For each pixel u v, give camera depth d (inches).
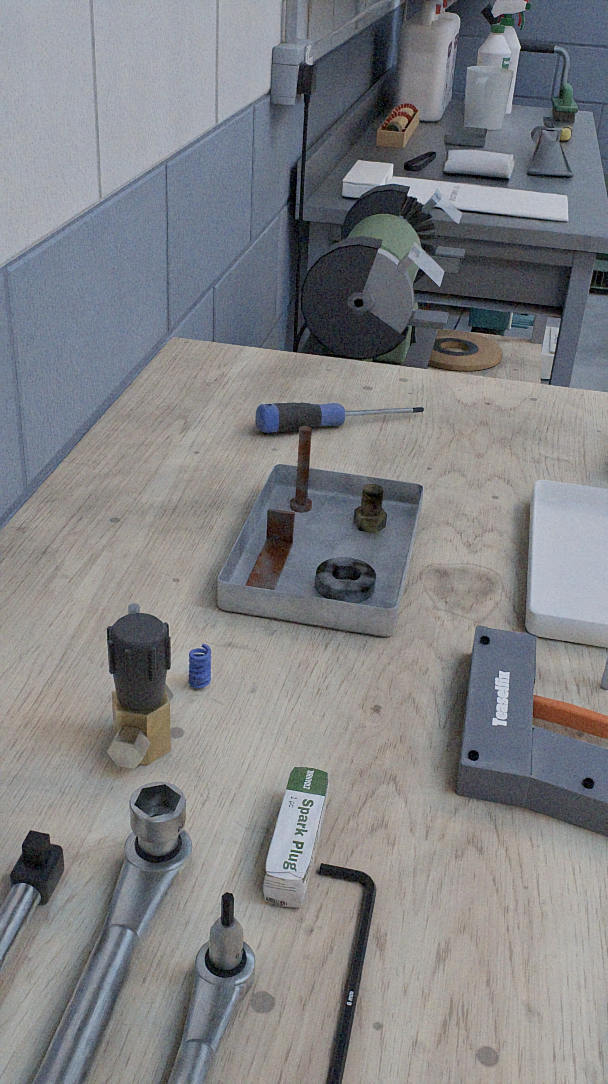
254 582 35.90
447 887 25.70
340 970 23.57
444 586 36.88
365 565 36.37
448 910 25.12
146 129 47.75
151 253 51.02
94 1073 21.24
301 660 32.93
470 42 182.78
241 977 22.47
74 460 43.32
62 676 31.66
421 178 89.55
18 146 35.72
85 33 39.69
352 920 24.73
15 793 27.56
